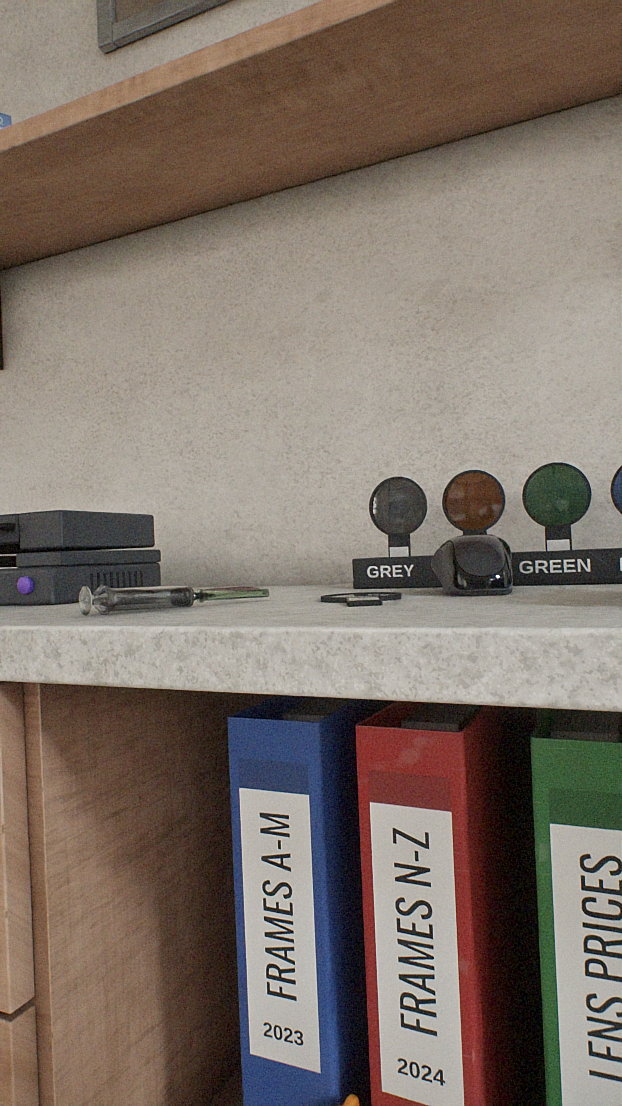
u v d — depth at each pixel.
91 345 0.901
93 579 0.609
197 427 0.835
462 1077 0.370
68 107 0.651
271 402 0.794
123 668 0.353
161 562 0.859
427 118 0.663
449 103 0.642
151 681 0.346
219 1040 0.547
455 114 0.659
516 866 0.494
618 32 0.562
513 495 0.684
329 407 0.764
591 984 0.343
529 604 0.380
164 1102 0.486
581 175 0.655
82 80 0.902
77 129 0.658
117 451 0.885
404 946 0.383
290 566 0.786
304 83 0.607
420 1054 0.379
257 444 0.802
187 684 0.337
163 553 0.858
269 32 0.564
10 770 0.398
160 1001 0.487
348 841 0.439
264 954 0.419
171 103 0.626
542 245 0.671
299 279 0.777
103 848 0.444
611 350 0.646
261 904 0.419
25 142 0.675
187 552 0.843
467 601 0.421
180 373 0.844
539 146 0.671
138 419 0.871
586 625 0.271
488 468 0.694
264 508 0.799
